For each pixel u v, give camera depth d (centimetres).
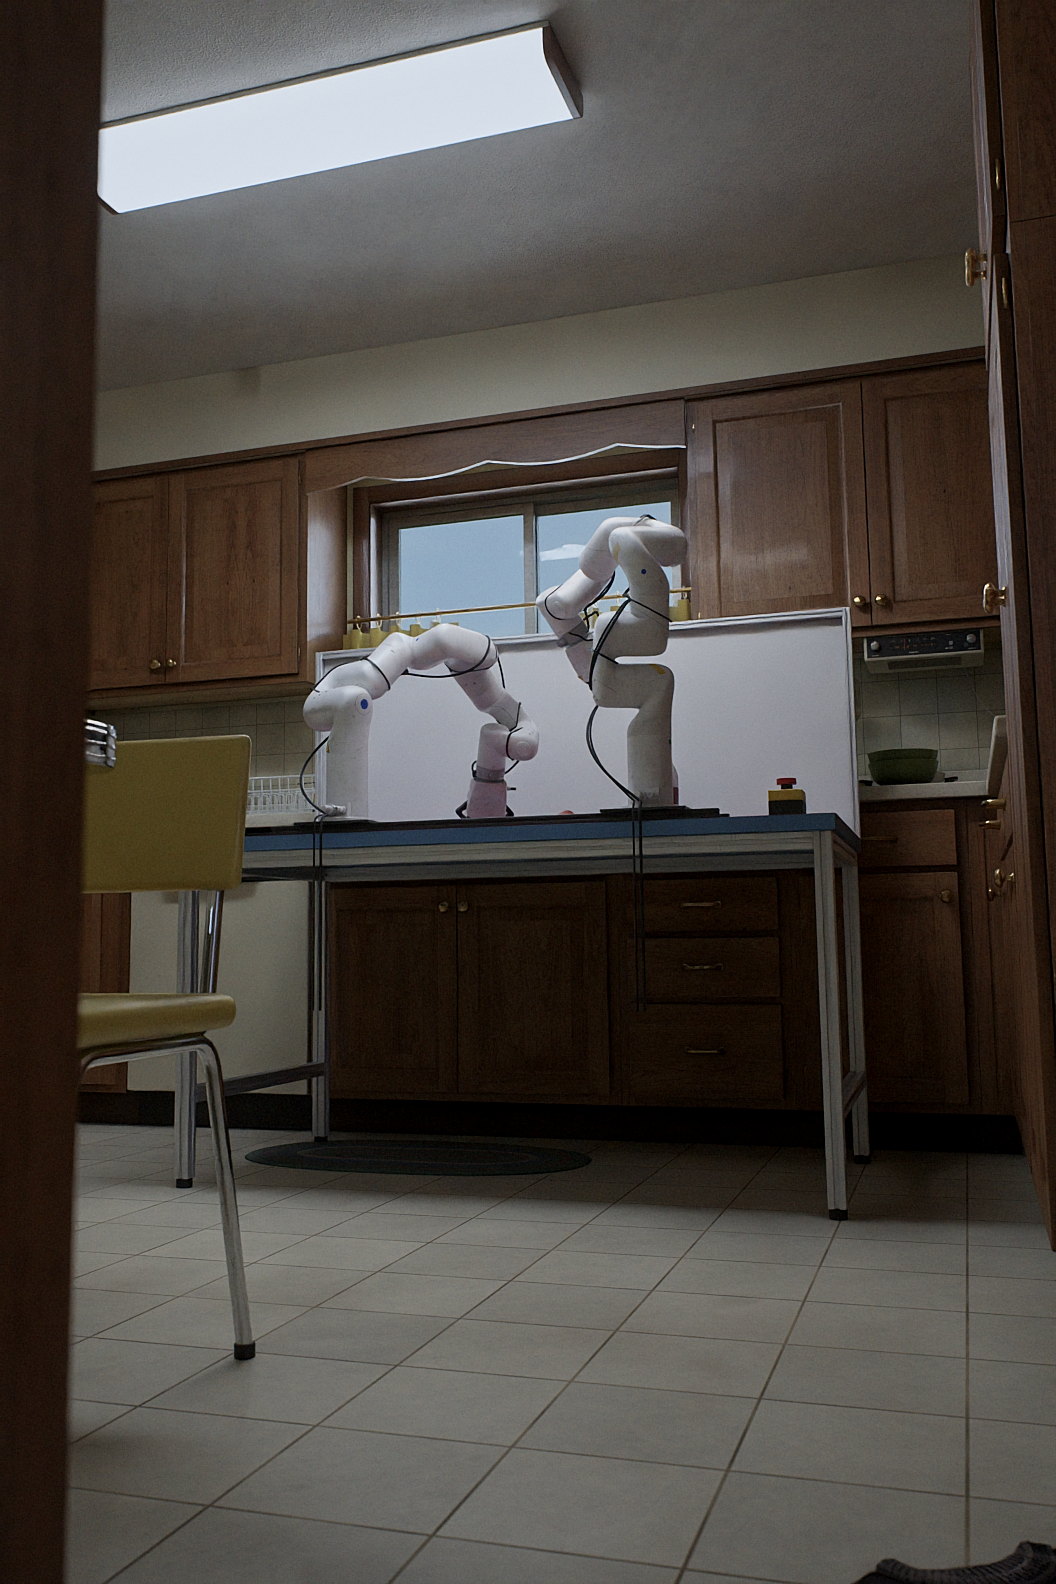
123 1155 354.4
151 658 457.5
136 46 294.0
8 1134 42.5
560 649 369.3
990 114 194.2
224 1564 118.2
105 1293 212.1
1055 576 181.8
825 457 392.9
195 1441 147.8
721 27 290.2
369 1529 124.9
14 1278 44.1
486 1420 153.3
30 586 44.8
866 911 347.0
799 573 391.6
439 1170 320.8
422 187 349.9
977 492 378.3
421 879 386.3
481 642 331.5
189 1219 269.4
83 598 49.4
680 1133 364.8
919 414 385.8
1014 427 188.3
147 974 411.8
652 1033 360.6
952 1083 335.8
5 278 44.4
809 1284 212.3
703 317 408.2
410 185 348.9
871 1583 111.8
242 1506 130.4
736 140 331.1
